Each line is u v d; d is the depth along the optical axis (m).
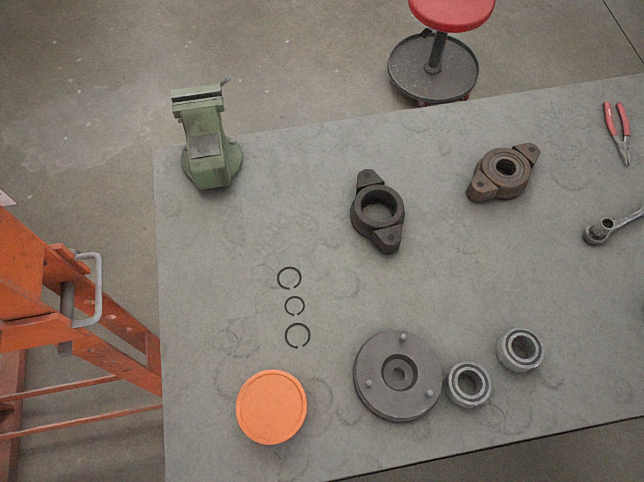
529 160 1.011
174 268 0.949
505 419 0.826
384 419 0.826
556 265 0.951
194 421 0.825
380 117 1.114
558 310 0.911
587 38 2.451
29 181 2.080
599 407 0.835
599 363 0.868
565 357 0.872
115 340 1.777
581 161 1.059
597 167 1.052
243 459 0.799
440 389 0.823
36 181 2.080
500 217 0.998
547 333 0.892
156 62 2.384
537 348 0.842
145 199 2.041
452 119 1.111
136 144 2.166
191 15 2.530
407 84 2.217
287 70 2.361
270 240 0.976
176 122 2.221
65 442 1.626
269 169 1.051
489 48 2.423
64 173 2.098
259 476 0.788
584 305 0.915
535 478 1.576
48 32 2.474
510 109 1.124
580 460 1.600
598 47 2.423
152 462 1.598
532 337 0.851
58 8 2.552
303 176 1.043
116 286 1.869
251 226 0.990
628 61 2.381
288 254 0.962
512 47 2.426
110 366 1.063
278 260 0.957
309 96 2.288
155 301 1.842
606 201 1.015
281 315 0.907
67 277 0.866
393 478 1.576
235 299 0.921
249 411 0.760
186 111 0.957
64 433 1.638
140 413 1.665
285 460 0.799
